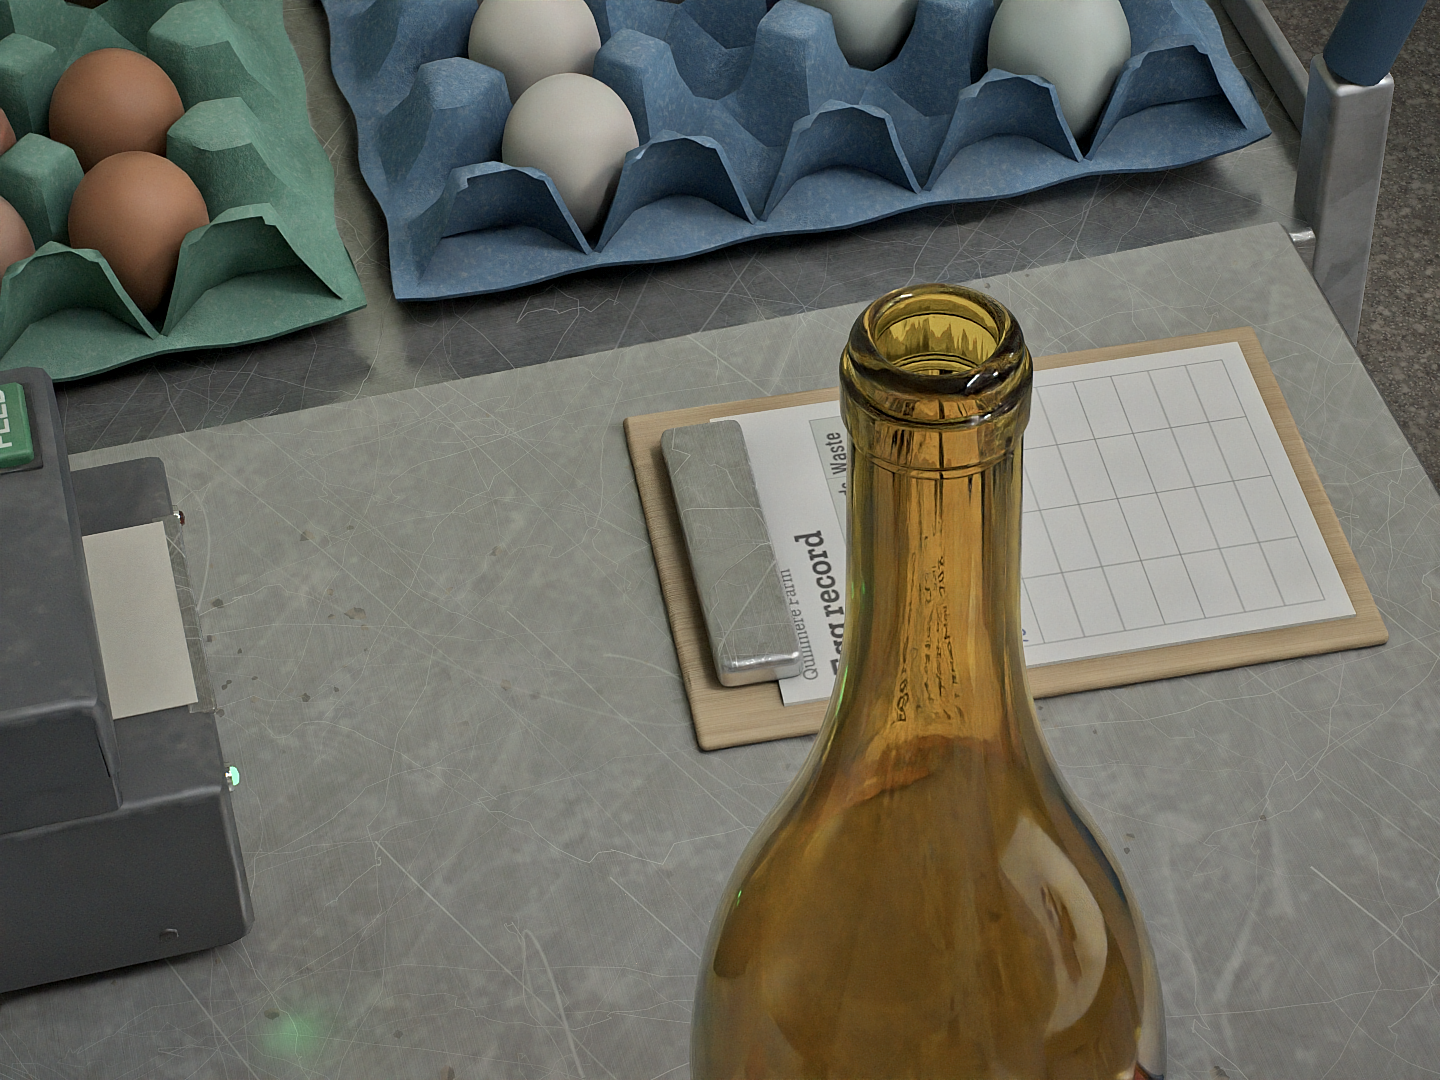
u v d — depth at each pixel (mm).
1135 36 1132
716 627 837
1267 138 1144
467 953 784
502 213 1077
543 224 1082
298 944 787
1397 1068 754
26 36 1117
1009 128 1107
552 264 1080
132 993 778
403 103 1111
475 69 1096
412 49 1131
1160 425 895
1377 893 789
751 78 1121
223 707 840
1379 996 768
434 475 896
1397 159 2383
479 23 1114
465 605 862
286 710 838
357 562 874
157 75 1094
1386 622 849
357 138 1157
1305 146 1100
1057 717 830
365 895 796
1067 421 897
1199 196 1123
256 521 886
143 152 1060
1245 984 771
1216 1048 759
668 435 886
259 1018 772
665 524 875
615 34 1108
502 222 1081
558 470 896
